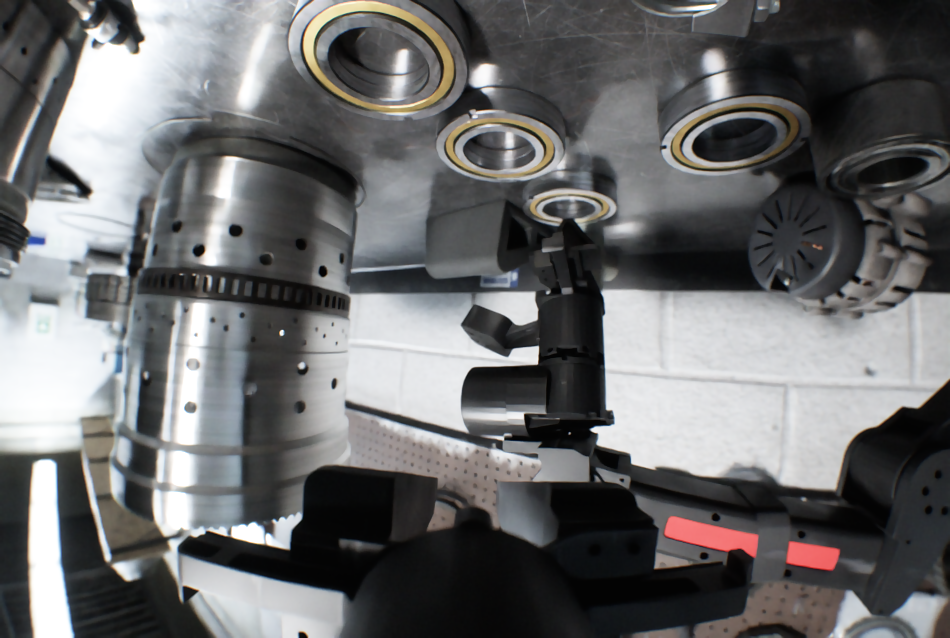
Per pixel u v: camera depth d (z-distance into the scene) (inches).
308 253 12.84
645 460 21.84
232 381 10.51
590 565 3.21
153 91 8.35
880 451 6.52
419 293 33.81
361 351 37.80
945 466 4.69
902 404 13.95
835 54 5.37
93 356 139.61
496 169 12.03
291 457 11.60
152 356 9.80
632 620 2.88
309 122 10.76
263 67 8.00
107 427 124.74
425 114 9.02
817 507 7.30
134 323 10.29
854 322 16.12
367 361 37.12
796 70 6.24
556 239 9.75
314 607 2.83
